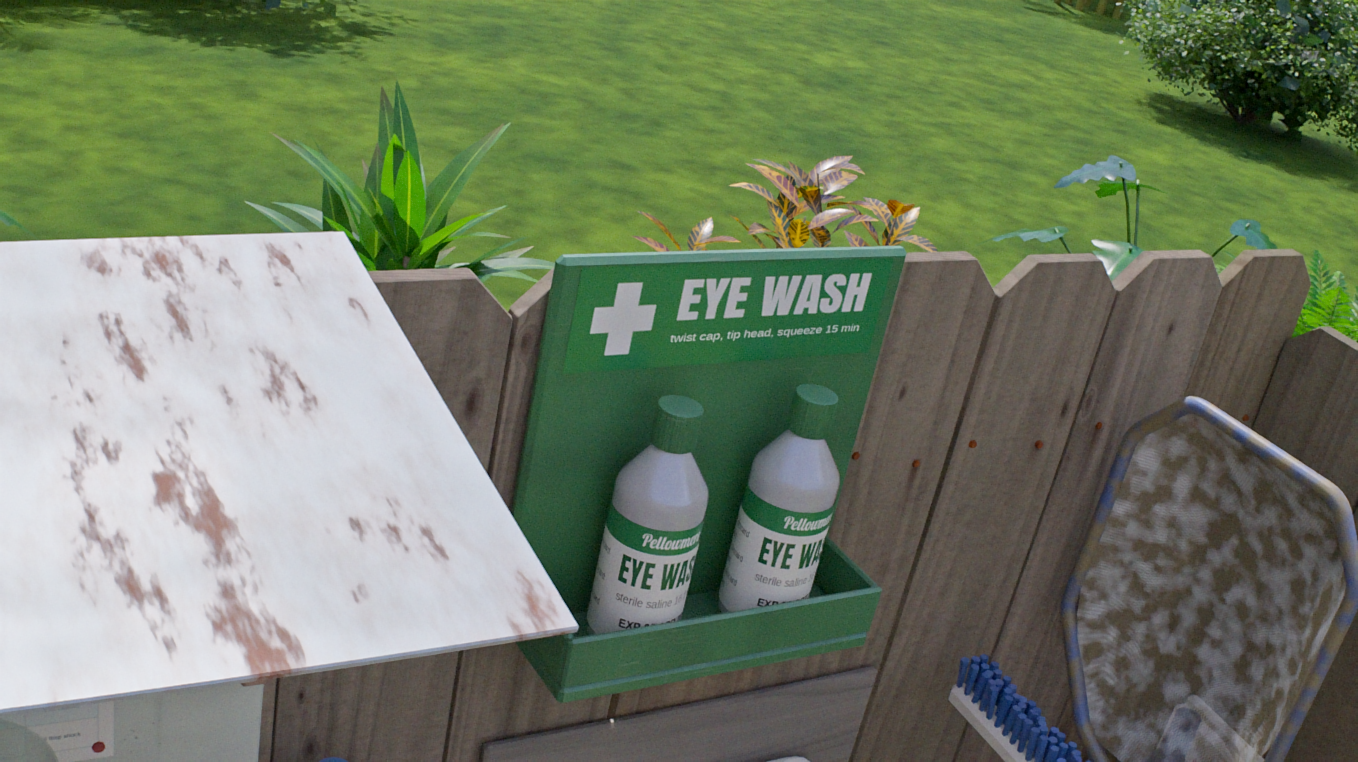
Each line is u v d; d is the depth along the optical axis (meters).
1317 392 1.401
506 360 1.013
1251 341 1.407
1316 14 8.859
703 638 1.076
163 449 0.699
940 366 1.209
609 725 1.201
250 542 0.664
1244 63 8.784
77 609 0.604
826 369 1.128
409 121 3.495
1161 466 1.333
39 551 0.624
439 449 0.754
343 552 0.675
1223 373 1.408
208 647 0.607
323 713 1.069
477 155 3.558
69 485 0.662
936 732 1.449
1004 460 1.305
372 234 3.645
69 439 0.687
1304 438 1.416
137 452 0.692
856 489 1.228
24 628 0.588
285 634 0.625
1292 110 9.406
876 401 1.192
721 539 1.158
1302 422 1.417
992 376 1.247
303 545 0.672
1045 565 1.405
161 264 0.823
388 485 0.721
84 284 0.789
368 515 0.700
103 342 0.753
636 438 1.070
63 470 0.669
